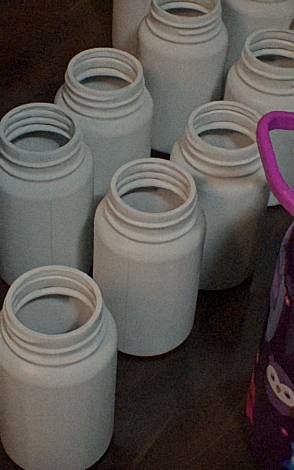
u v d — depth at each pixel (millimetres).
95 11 638
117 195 395
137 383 435
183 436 418
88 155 435
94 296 362
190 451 413
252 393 396
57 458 387
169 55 495
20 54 600
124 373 439
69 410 365
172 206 437
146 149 473
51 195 419
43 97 573
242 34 536
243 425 423
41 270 365
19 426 377
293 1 531
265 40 487
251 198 433
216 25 497
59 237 438
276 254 495
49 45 609
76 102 451
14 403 368
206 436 418
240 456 412
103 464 406
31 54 601
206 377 440
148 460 409
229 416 426
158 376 439
